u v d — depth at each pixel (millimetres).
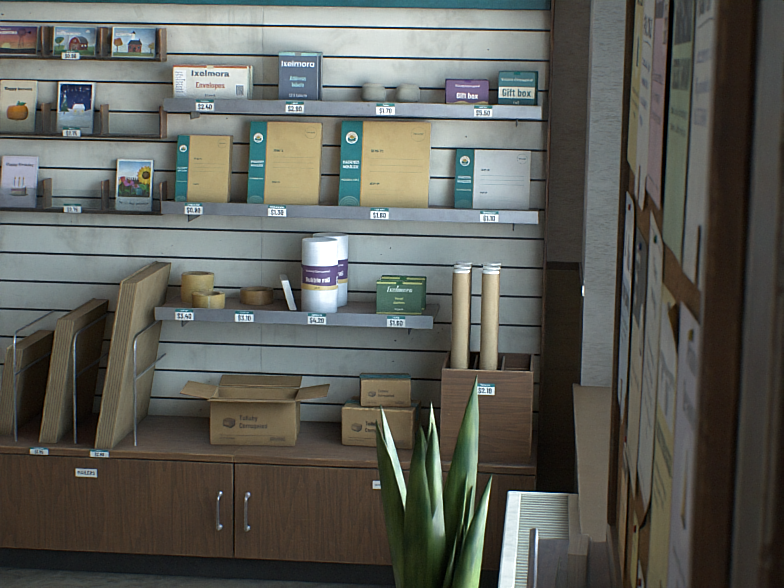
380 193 5655
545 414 5865
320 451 5504
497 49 5669
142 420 5892
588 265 5221
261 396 5753
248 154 5801
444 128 5726
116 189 5819
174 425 5826
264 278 5862
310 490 5436
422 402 5878
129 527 5511
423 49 5692
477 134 5719
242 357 5913
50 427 5544
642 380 1808
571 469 5886
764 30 805
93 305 5780
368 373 5667
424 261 5802
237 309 5633
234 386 5931
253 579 5551
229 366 5922
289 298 5622
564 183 5737
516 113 5511
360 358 5874
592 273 5223
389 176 5657
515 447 5381
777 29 758
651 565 1510
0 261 5940
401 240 5798
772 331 750
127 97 5809
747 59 976
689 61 1294
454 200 5690
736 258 995
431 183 5759
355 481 5417
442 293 5812
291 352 5894
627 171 2253
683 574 1166
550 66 5583
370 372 5879
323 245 5529
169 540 5505
